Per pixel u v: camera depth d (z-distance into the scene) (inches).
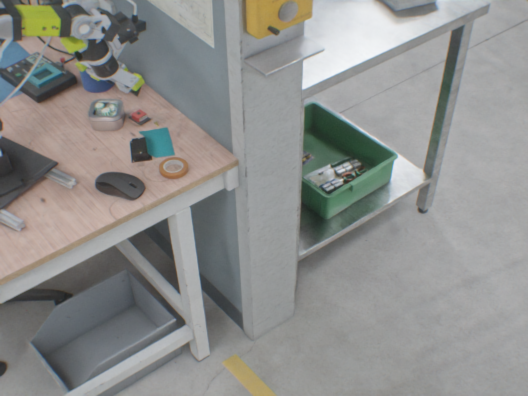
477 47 129.16
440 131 88.90
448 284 92.16
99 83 71.22
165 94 70.57
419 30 72.18
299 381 82.87
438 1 76.13
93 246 61.06
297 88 62.19
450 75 82.62
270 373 83.69
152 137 67.14
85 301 83.85
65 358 85.18
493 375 82.69
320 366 84.21
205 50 59.68
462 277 92.89
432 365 83.90
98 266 95.31
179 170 63.35
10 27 52.99
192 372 83.95
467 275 93.10
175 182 63.00
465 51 80.42
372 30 72.25
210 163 64.60
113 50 60.22
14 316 89.80
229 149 65.56
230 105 60.87
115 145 66.55
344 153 98.03
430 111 116.50
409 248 96.51
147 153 64.81
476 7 75.25
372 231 98.75
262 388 82.26
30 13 54.50
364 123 114.63
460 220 99.83
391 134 112.68
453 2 75.97
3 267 56.65
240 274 78.73
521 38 131.18
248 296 80.22
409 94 119.68
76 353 85.66
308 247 86.89
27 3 84.98
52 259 58.93
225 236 76.90
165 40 64.59
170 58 65.64
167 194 62.00
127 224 62.01
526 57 126.90
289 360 84.87
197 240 84.38
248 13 52.56
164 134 67.42
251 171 65.54
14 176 61.95
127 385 82.44
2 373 83.35
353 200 91.07
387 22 73.27
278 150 66.06
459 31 78.06
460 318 88.44
